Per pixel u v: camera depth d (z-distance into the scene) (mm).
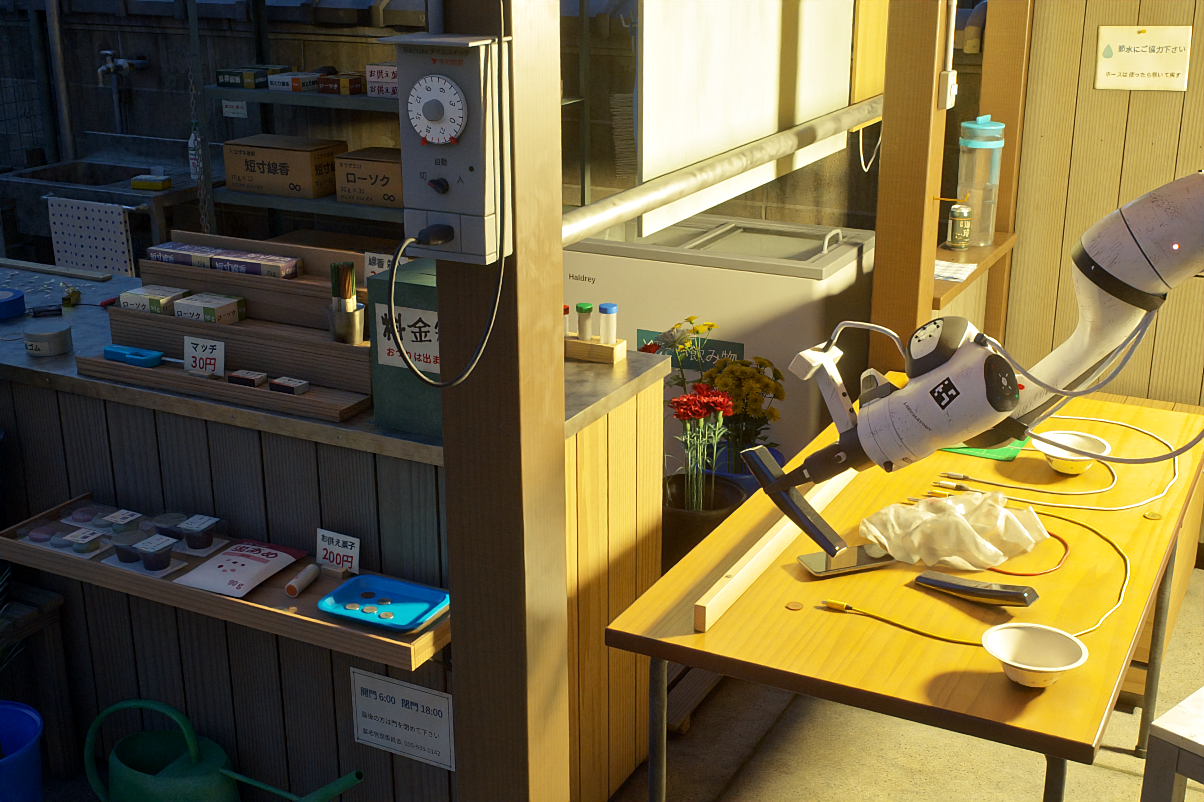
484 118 1456
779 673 1900
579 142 4420
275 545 2525
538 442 1650
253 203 4535
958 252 3513
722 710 3182
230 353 2603
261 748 2722
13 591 2843
